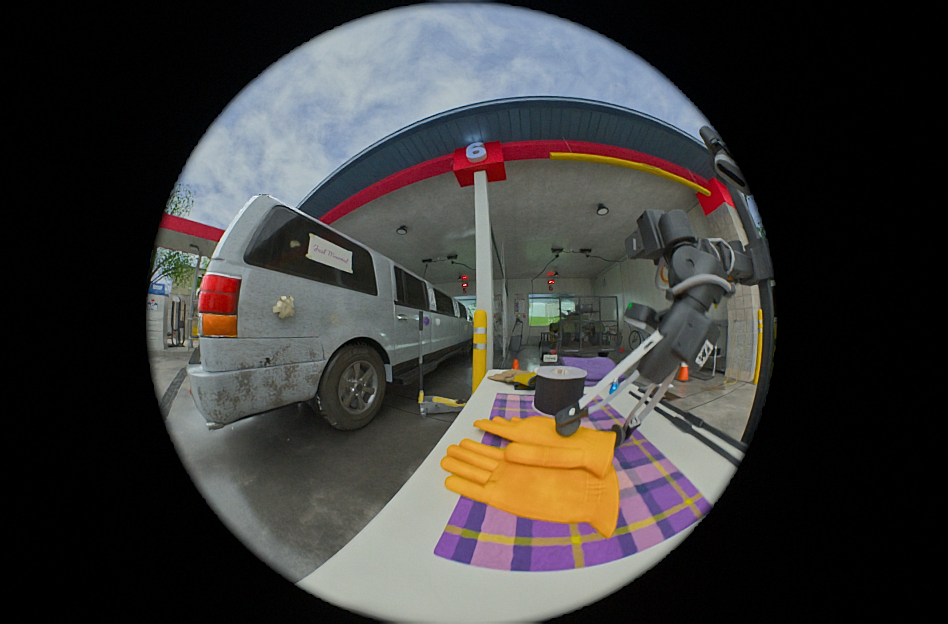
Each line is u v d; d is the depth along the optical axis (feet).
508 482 0.460
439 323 9.700
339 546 0.630
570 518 0.255
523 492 0.400
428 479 0.553
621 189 6.263
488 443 0.828
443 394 7.309
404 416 5.064
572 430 0.547
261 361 1.628
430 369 7.850
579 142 4.195
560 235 13.650
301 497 1.144
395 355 5.764
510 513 0.355
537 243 15.861
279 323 2.036
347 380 3.733
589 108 2.410
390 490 2.032
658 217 0.371
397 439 3.742
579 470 0.435
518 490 0.414
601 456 0.400
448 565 0.164
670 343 0.324
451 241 16.499
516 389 1.709
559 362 2.108
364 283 4.541
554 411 1.062
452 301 14.303
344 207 8.733
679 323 0.298
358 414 3.863
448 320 12.021
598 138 3.622
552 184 7.796
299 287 2.472
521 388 1.749
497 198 9.879
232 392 0.993
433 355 9.451
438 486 0.515
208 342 0.748
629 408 0.892
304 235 2.589
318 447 2.606
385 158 5.935
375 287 5.033
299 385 2.301
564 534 0.212
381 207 10.383
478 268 5.427
